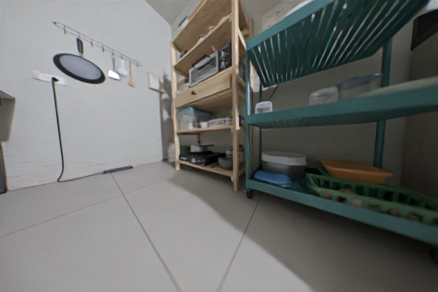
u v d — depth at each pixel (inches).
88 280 7.80
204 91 24.18
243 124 27.55
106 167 33.84
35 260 9.14
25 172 23.49
